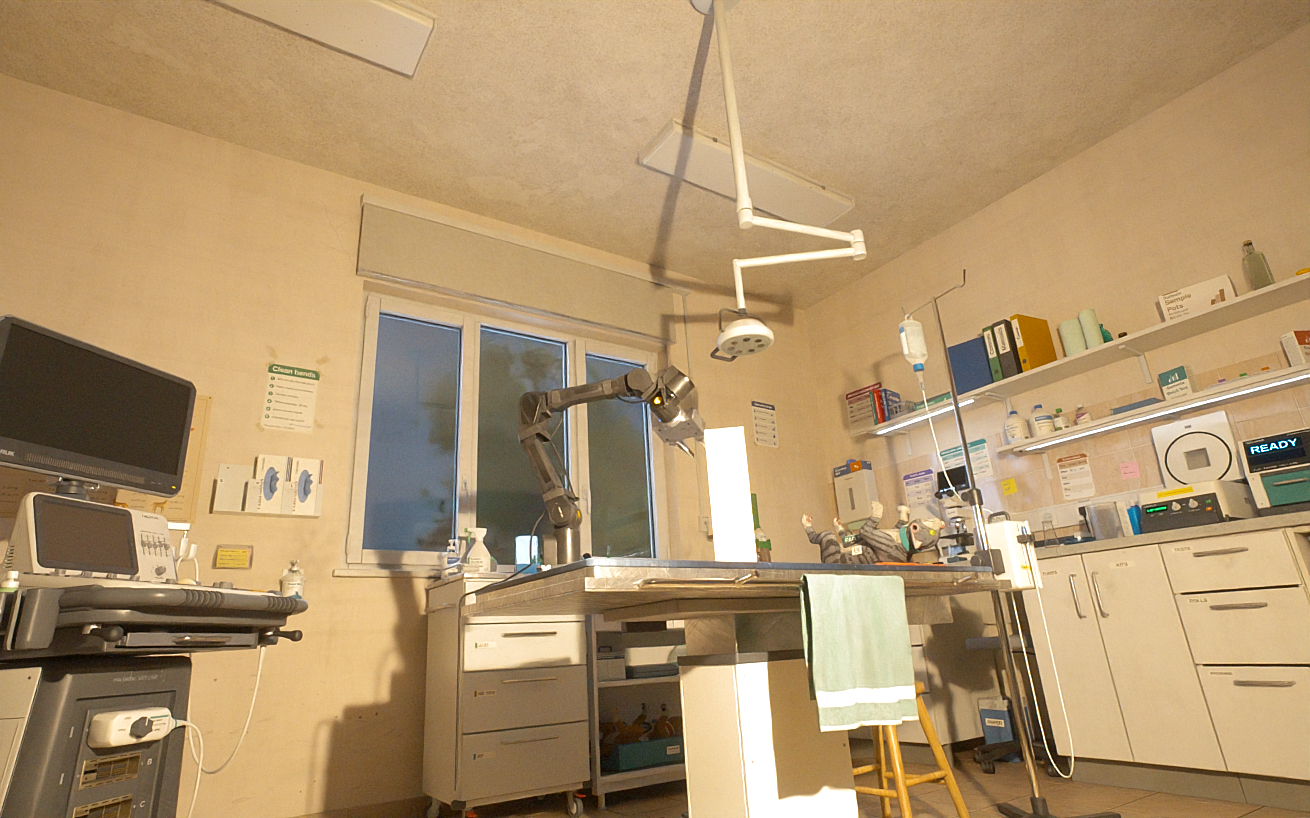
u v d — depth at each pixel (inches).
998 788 107.45
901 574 67.54
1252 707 90.77
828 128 131.29
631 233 161.33
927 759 130.42
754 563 57.51
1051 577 113.57
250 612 61.17
